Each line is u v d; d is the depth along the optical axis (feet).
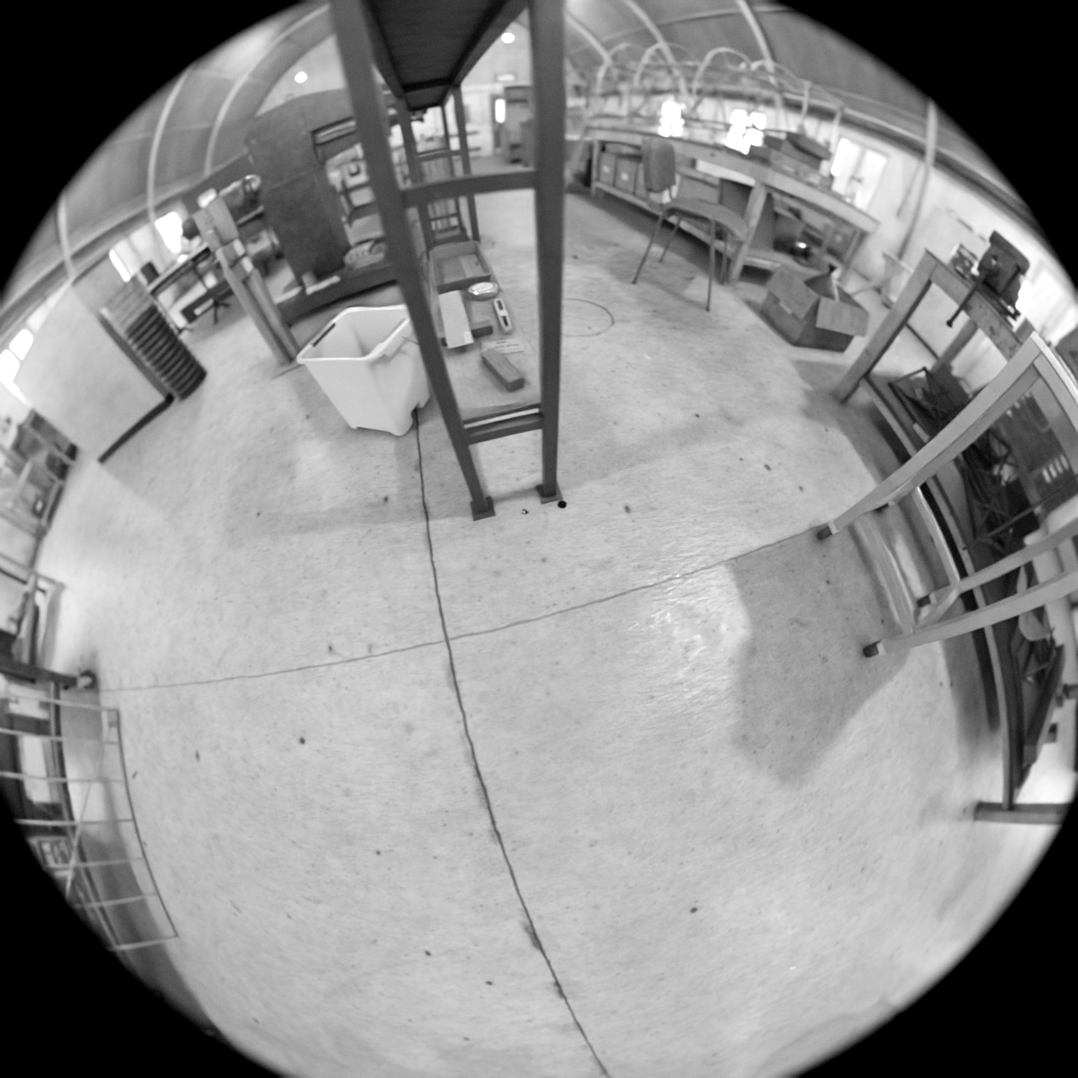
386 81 0.764
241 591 2.719
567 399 3.508
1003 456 2.021
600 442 3.266
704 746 2.172
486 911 1.650
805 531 2.853
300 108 1.510
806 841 1.680
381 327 2.868
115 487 3.588
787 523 2.892
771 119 5.330
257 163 2.070
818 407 3.587
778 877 1.571
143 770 1.741
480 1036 0.867
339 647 2.528
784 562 2.735
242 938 1.054
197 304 6.136
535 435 3.312
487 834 1.955
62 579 2.751
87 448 3.396
